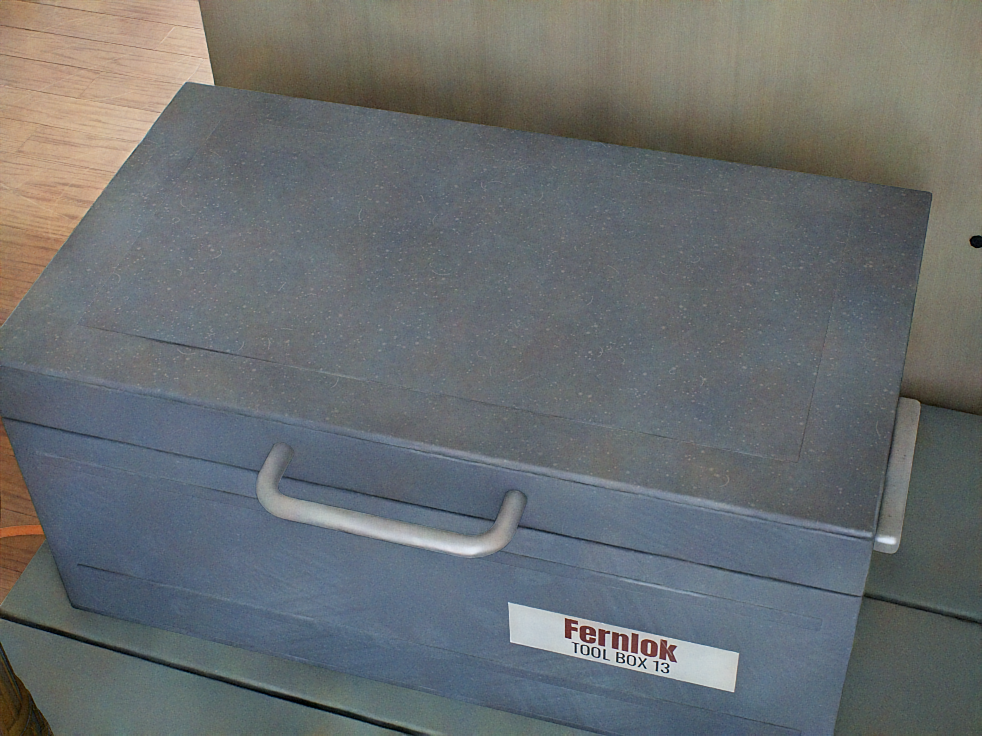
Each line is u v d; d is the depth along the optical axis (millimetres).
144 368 591
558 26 726
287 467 590
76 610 712
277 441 581
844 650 568
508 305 607
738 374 575
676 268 618
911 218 636
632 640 601
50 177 1704
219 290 619
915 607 699
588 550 571
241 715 669
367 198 657
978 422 772
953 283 752
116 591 690
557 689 641
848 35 679
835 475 540
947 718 654
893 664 674
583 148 678
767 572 550
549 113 762
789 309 599
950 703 659
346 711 670
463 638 635
